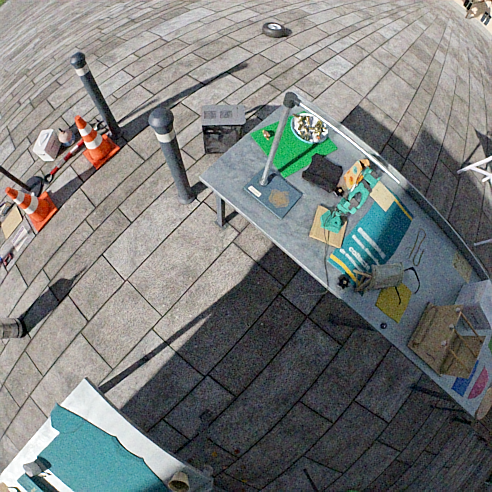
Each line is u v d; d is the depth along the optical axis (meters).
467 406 0.772
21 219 1.695
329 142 1.187
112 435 0.702
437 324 0.835
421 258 1.039
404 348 0.901
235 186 1.075
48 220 1.717
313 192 1.095
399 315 0.947
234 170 1.099
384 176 1.162
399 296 0.925
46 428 0.642
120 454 0.668
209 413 1.406
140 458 0.675
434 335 0.805
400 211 1.106
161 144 1.150
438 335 0.781
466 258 1.061
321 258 1.005
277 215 1.036
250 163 1.116
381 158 1.128
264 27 2.555
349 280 0.983
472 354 0.720
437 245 1.069
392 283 0.859
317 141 1.169
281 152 1.142
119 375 1.074
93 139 1.703
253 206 1.053
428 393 1.291
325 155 1.162
